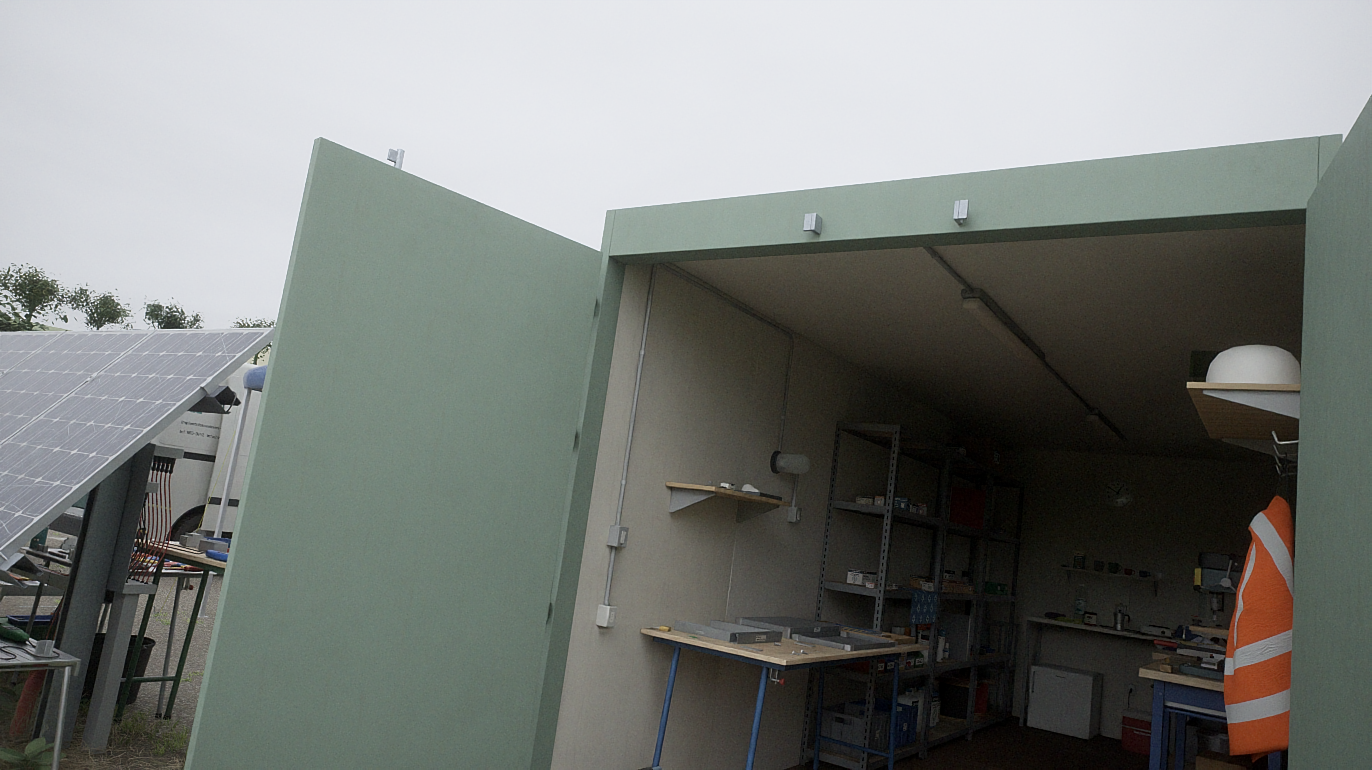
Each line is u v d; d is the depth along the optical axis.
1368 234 1.746
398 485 2.951
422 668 3.008
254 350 3.881
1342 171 1.973
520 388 3.300
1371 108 1.784
